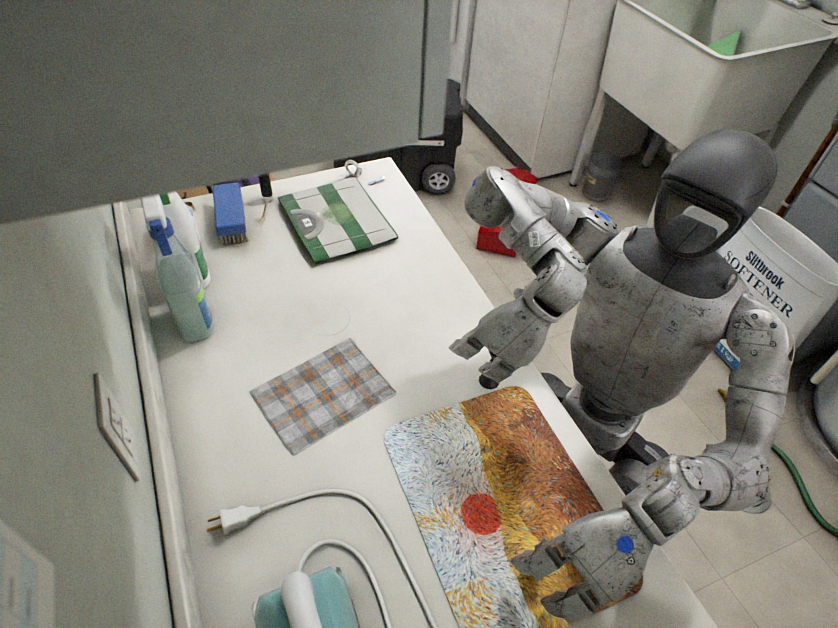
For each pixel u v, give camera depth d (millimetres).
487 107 2998
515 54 2642
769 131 2321
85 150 332
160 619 604
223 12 311
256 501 818
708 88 1987
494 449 883
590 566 647
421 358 995
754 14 2279
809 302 1802
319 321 1042
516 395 950
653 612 744
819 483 1862
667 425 1977
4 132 310
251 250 1158
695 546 1711
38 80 300
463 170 2920
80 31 292
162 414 854
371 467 858
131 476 650
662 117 2202
